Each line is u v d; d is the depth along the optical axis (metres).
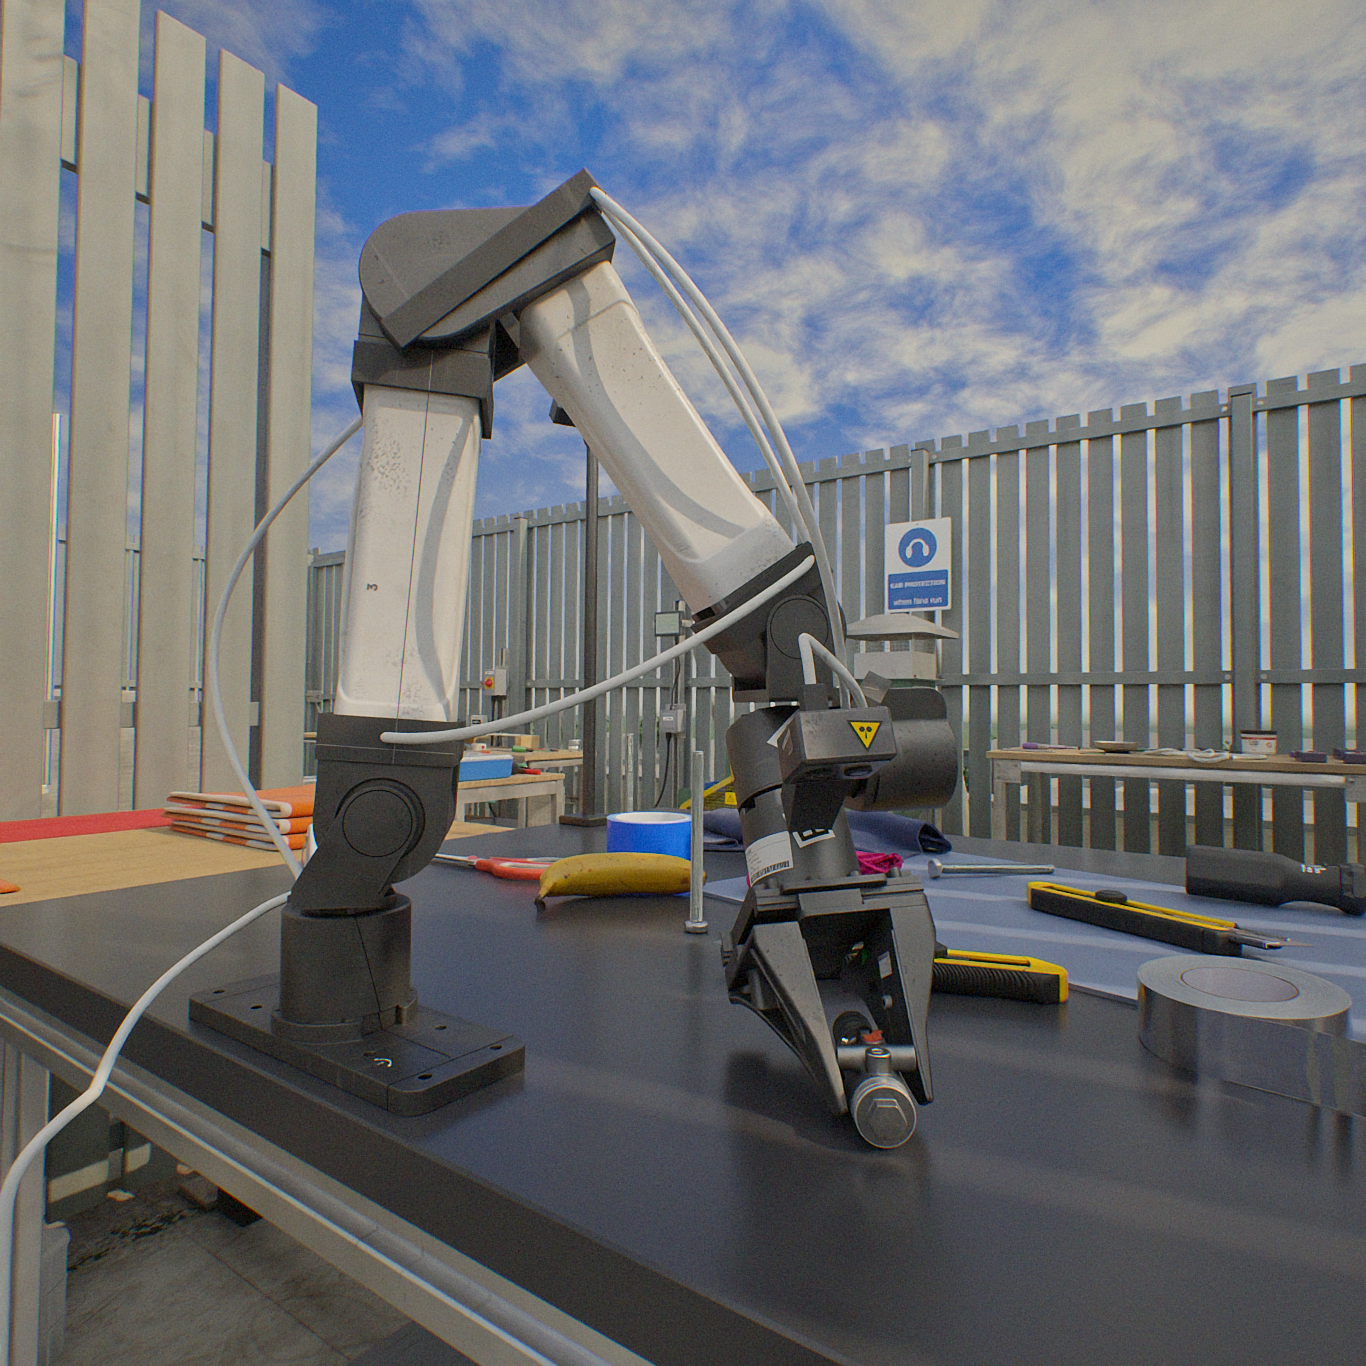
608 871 0.756
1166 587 3.319
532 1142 0.338
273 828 0.476
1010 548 3.664
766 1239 0.278
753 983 0.427
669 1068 0.408
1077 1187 0.310
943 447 3.847
